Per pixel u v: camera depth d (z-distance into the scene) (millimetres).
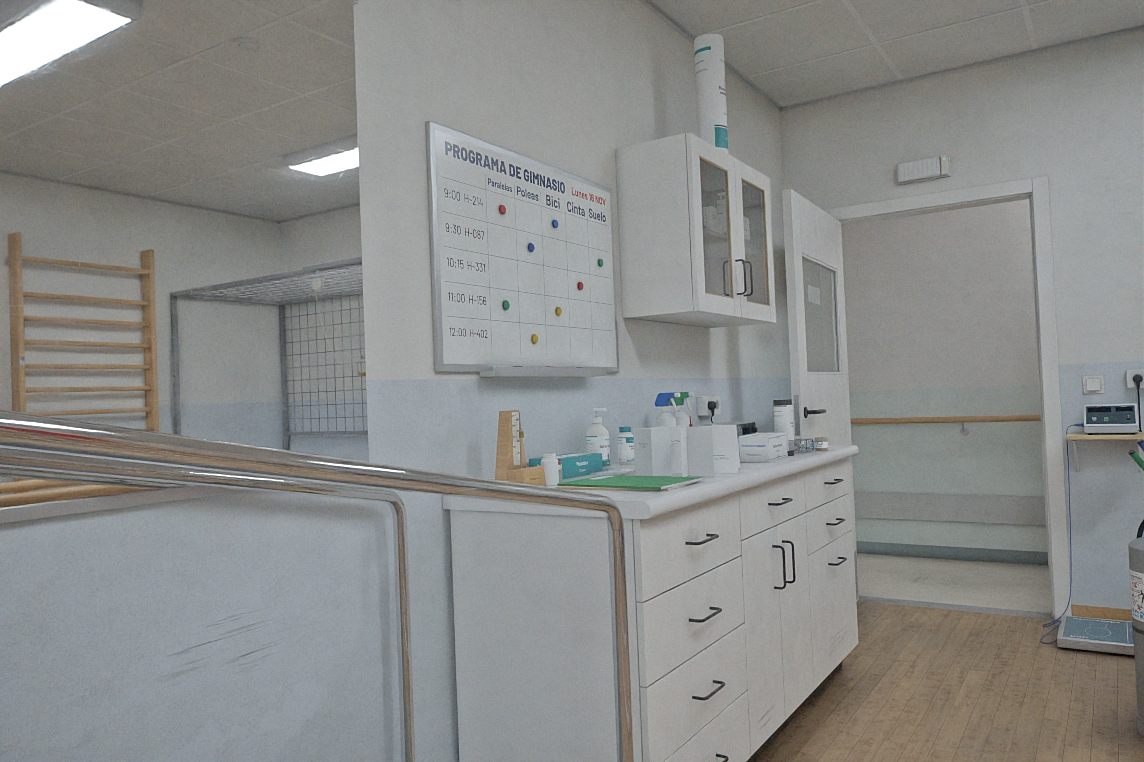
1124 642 3430
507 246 2471
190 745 1586
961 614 4121
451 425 2251
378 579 2005
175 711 1564
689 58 3681
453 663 2214
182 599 1586
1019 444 5216
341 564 1912
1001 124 4087
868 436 5708
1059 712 2866
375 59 2076
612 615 1664
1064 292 3945
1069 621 3756
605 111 3032
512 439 2219
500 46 2515
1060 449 3946
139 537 1522
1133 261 3799
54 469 1344
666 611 1987
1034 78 4010
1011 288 5238
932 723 2816
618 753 1657
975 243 5347
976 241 5344
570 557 1997
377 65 2081
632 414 3097
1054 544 3960
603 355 2908
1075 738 2655
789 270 3704
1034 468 5172
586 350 2816
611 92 3076
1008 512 5235
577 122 2866
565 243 2737
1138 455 3424
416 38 2205
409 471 1178
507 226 2475
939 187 4239
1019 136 4045
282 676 1765
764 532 2555
